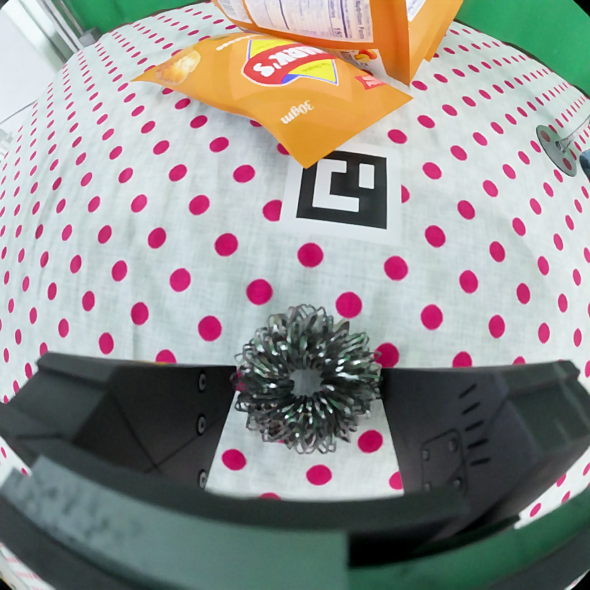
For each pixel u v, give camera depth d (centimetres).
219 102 12.6
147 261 15.2
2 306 15.9
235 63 11.5
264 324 14.1
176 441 6.4
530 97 16.1
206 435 8.6
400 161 15.2
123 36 22.0
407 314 13.7
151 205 15.8
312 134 11.5
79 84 20.4
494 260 13.8
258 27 13.6
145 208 15.8
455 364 13.1
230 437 13.3
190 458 7.1
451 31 18.3
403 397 9.0
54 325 15.1
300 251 14.6
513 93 16.2
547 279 13.3
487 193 14.6
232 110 12.9
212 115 16.8
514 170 14.8
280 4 10.2
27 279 16.0
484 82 16.5
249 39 12.2
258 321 14.2
